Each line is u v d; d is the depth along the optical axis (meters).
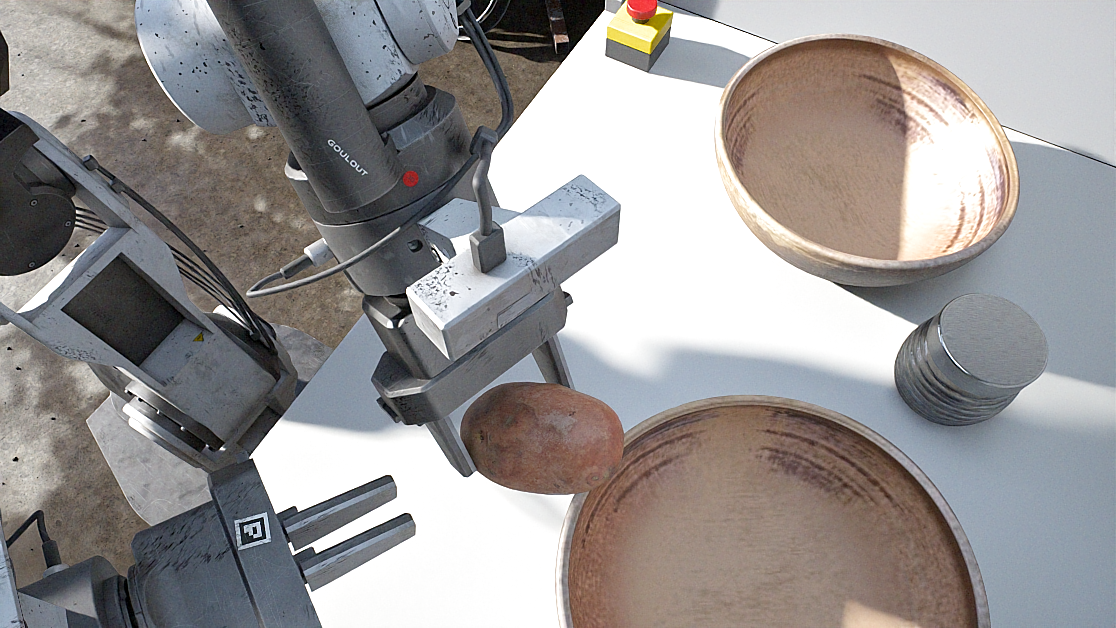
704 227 0.866
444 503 0.709
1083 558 0.682
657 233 0.863
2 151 0.634
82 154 1.962
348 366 0.781
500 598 0.667
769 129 0.898
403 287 0.342
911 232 0.834
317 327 1.705
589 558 0.628
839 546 0.664
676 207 0.881
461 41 2.168
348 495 0.384
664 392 0.765
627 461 0.651
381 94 0.303
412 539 0.693
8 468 1.544
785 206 0.862
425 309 0.260
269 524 0.355
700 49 1.012
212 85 0.294
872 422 0.748
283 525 0.375
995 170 0.795
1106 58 0.814
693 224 0.869
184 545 0.345
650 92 0.973
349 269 0.348
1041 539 0.691
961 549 0.576
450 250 0.303
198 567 0.340
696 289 0.825
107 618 0.317
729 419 0.668
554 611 0.662
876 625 0.626
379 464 0.728
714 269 0.838
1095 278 0.830
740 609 0.650
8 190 0.660
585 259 0.295
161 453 1.384
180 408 0.885
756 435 0.680
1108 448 0.733
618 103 0.964
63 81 2.094
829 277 0.751
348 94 0.274
